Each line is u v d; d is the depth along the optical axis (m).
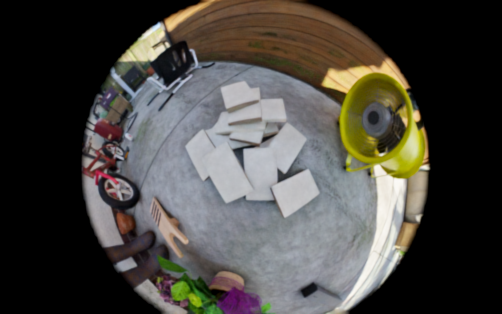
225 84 0.496
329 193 0.338
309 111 0.430
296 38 0.223
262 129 0.292
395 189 0.289
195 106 0.458
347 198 0.327
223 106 0.444
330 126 0.410
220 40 0.373
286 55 0.379
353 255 0.237
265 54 0.438
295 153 0.344
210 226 0.320
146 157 0.397
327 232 0.298
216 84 0.503
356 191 0.330
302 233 0.307
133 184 0.327
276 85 0.481
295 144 0.347
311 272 0.248
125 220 0.210
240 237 0.311
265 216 0.329
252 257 0.289
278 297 0.207
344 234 0.285
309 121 0.415
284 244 0.299
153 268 0.138
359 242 0.255
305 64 0.375
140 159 0.397
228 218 0.329
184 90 0.520
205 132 0.345
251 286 0.241
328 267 0.243
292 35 0.212
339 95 0.413
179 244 0.293
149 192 0.349
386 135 0.129
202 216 0.329
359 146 0.291
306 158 0.373
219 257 0.287
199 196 0.348
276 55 0.412
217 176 0.298
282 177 0.359
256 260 0.284
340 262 0.240
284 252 0.290
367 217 0.288
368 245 0.231
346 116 0.301
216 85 0.499
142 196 0.342
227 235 0.313
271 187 0.289
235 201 0.343
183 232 0.310
